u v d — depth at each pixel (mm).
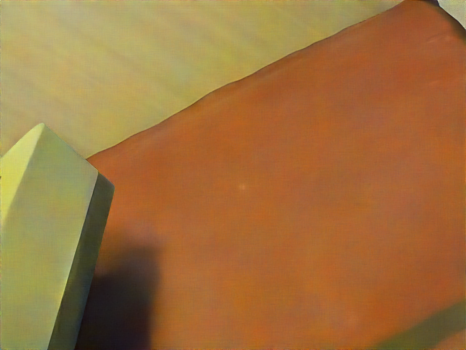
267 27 112
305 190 89
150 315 85
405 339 69
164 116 114
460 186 79
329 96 100
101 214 83
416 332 69
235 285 83
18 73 111
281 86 107
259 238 87
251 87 110
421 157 85
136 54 112
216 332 79
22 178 78
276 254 84
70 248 76
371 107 95
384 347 70
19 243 72
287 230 86
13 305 67
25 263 71
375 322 72
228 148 101
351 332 72
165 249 92
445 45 99
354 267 78
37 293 70
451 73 94
